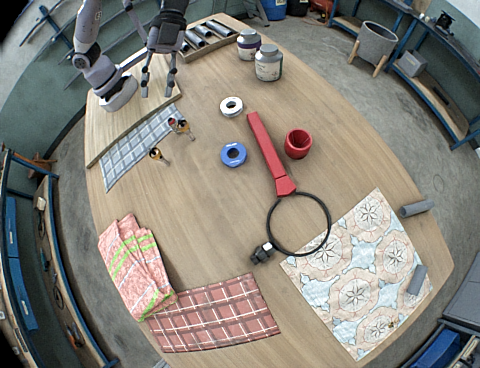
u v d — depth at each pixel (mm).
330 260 319
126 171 368
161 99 406
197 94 425
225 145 365
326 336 276
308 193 349
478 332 381
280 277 313
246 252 325
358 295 297
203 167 369
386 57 1220
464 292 827
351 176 364
